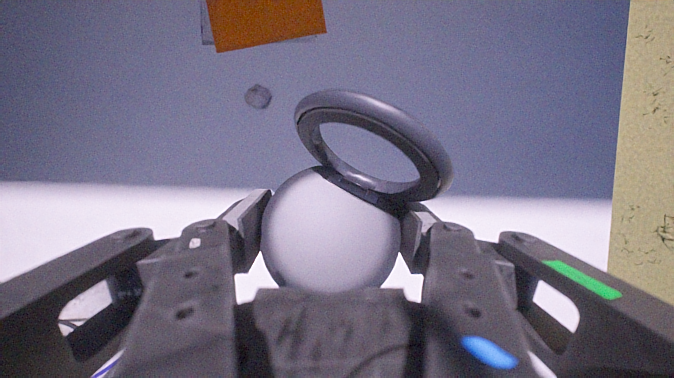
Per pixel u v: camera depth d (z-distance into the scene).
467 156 0.559
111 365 0.342
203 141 0.566
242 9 0.545
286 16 0.544
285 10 0.544
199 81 0.559
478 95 0.552
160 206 0.575
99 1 0.553
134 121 0.565
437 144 0.055
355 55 0.551
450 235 0.065
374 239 0.089
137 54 0.558
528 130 0.554
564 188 0.560
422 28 0.546
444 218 0.567
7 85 0.565
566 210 0.562
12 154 0.573
